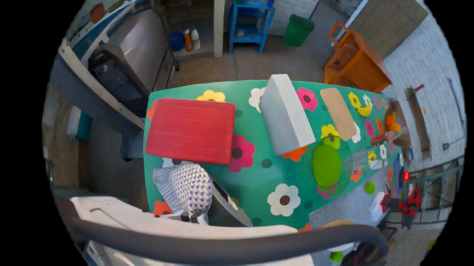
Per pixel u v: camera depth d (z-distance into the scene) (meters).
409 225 0.106
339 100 0.439
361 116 0.444
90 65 0.217
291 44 1.625
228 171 0.294
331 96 0.434
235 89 0.363
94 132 0.730
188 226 0.074
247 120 0.341
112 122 0.491
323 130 0.381
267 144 0.332
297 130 0.218
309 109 0.394
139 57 0.473
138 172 0.811
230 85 0.364
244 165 0.305
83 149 0.603
